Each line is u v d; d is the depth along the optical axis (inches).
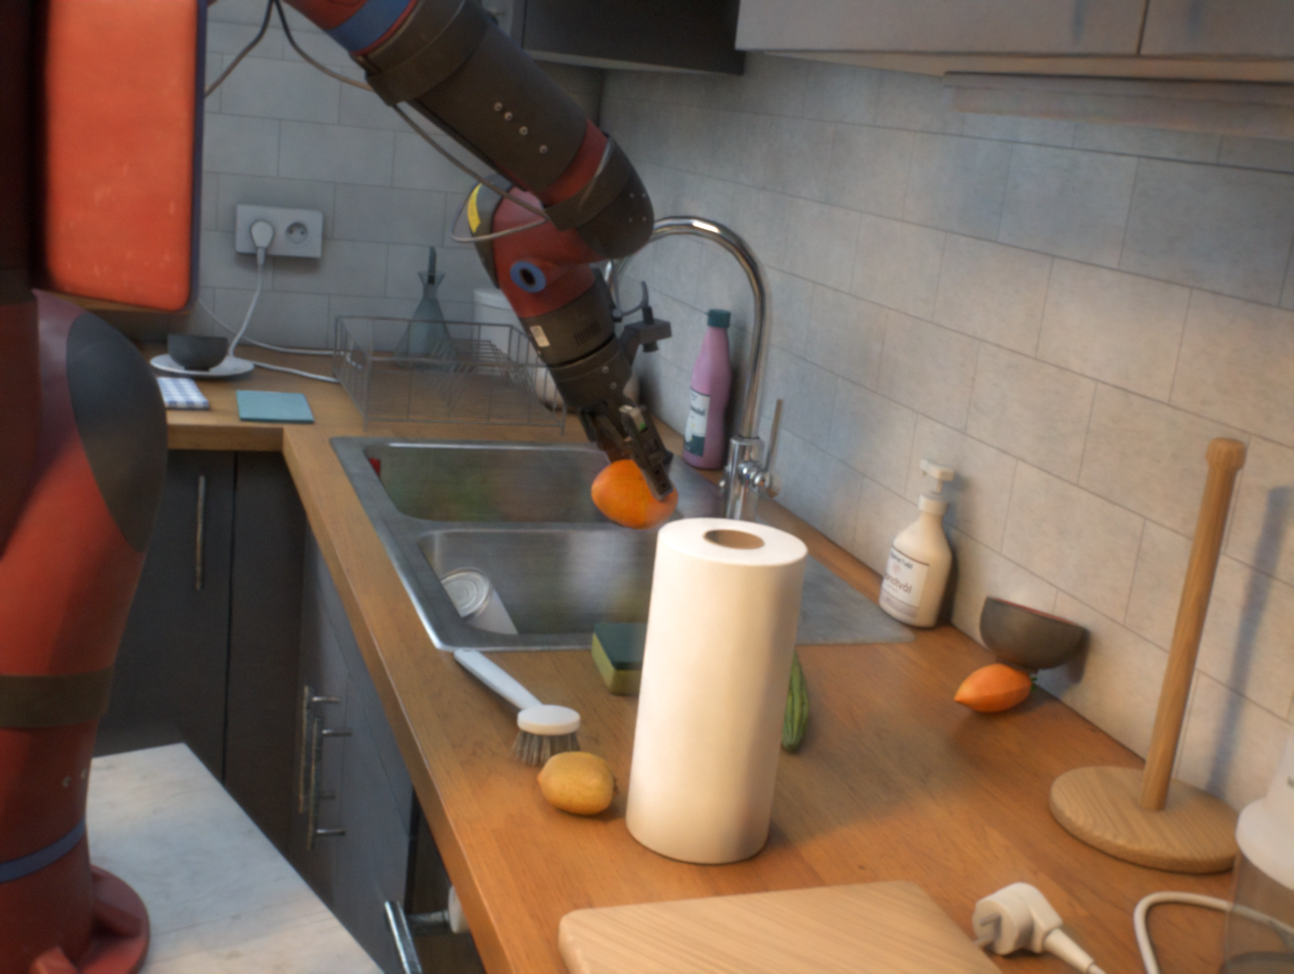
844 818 43.17
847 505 70.09
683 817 39.28
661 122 95.00
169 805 41.73
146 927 35.16
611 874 38.61
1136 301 50.47
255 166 100.58
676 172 92.29
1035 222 56.09
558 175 46.71
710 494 77.25
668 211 93.52
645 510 57.13
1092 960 35.92
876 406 67.57
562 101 46.31
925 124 63.87
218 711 86.81
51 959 32.46
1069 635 51.49
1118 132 51.52
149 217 29.05
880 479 67.11
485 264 53.54
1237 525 45.76
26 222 29.60
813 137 74.16
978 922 36.18
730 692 38.29
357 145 102.40
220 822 41.12
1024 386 56.60
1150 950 37.37
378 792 59.88
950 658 57.34
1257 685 44.86
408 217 104.92
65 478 31.10
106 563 31.59
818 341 73.26
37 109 29.27
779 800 43.84
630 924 34.77
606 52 79.81
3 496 30.13
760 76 80.42
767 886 38.88
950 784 46.22
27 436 30.55
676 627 38.36
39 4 28.80
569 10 78.55
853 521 69.49
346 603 58.91
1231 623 45.94
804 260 74.90
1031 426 56.13
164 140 28.61
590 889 37.76
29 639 30.58
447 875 48.04
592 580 69.04
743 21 48.74
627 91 101.46
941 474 59.68
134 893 36.51
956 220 61.38
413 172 104.16
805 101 75.09
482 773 43.44
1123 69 34.86
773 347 78.26
